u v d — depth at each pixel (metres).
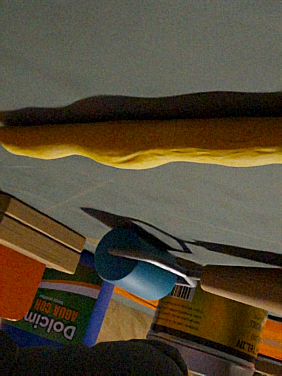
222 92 0.135
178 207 0.247
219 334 0.378
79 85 0.158
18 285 0.379
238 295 0.288
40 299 0.470
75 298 0.464
